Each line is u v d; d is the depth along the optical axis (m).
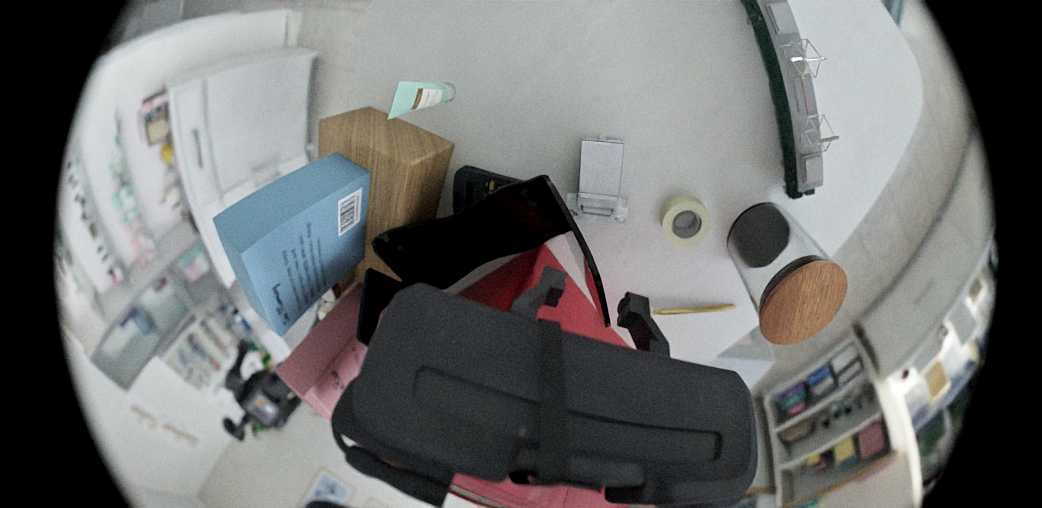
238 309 1.097
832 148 0.169
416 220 0.322
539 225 0.321
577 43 0.217
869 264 0.706
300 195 0.196
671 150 0.248
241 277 0.167
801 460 0.775
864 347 0.835
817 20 0.104
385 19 0.238
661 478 0.076
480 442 0.083
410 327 0.110
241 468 1.248
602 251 0.339
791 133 0.161
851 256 0.749
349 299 0.358
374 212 0.291
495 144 0.301
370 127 0.266
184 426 0.749
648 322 0.147
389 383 0.091
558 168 0.297
